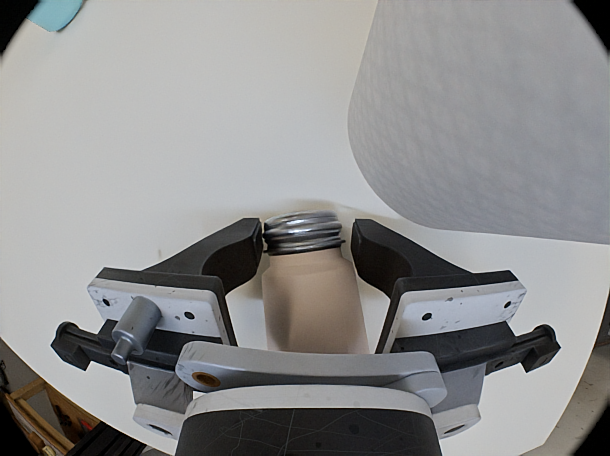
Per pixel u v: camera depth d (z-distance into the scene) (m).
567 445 0.257
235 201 0.152
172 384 0.053
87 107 0.155
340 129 0.148
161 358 0.057
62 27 0.150
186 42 0.150
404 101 0.062
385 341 0.071
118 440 0.222
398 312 0.062
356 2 0.144
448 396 0.050
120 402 0.162
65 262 0.159
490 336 0.059
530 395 0.148
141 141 0.153
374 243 0.106
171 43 0.150
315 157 0.150
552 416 0.147
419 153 0.071
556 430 0.337
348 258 0.151
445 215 0.094
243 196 0.152
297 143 0.150
